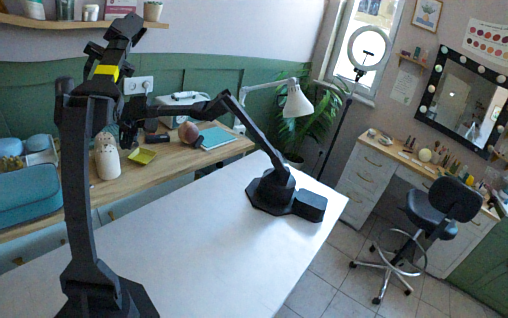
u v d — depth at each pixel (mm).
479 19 1185
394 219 2079
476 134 1415
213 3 1105
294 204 792
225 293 484
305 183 972
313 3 1779
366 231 1921
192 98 1135
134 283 426
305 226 746
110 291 288
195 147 952
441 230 970
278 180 765
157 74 1073
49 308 309
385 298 1310
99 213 616
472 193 850
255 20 1400
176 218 645
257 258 595
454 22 1316
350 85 2153
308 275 1418
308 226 749
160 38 987
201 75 1296
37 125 679
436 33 1453
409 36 1610
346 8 1972
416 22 1524
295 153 2458
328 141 2339
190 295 455
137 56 933
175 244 567
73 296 259
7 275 332
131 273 453
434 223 1052
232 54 1401
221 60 1345
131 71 533
